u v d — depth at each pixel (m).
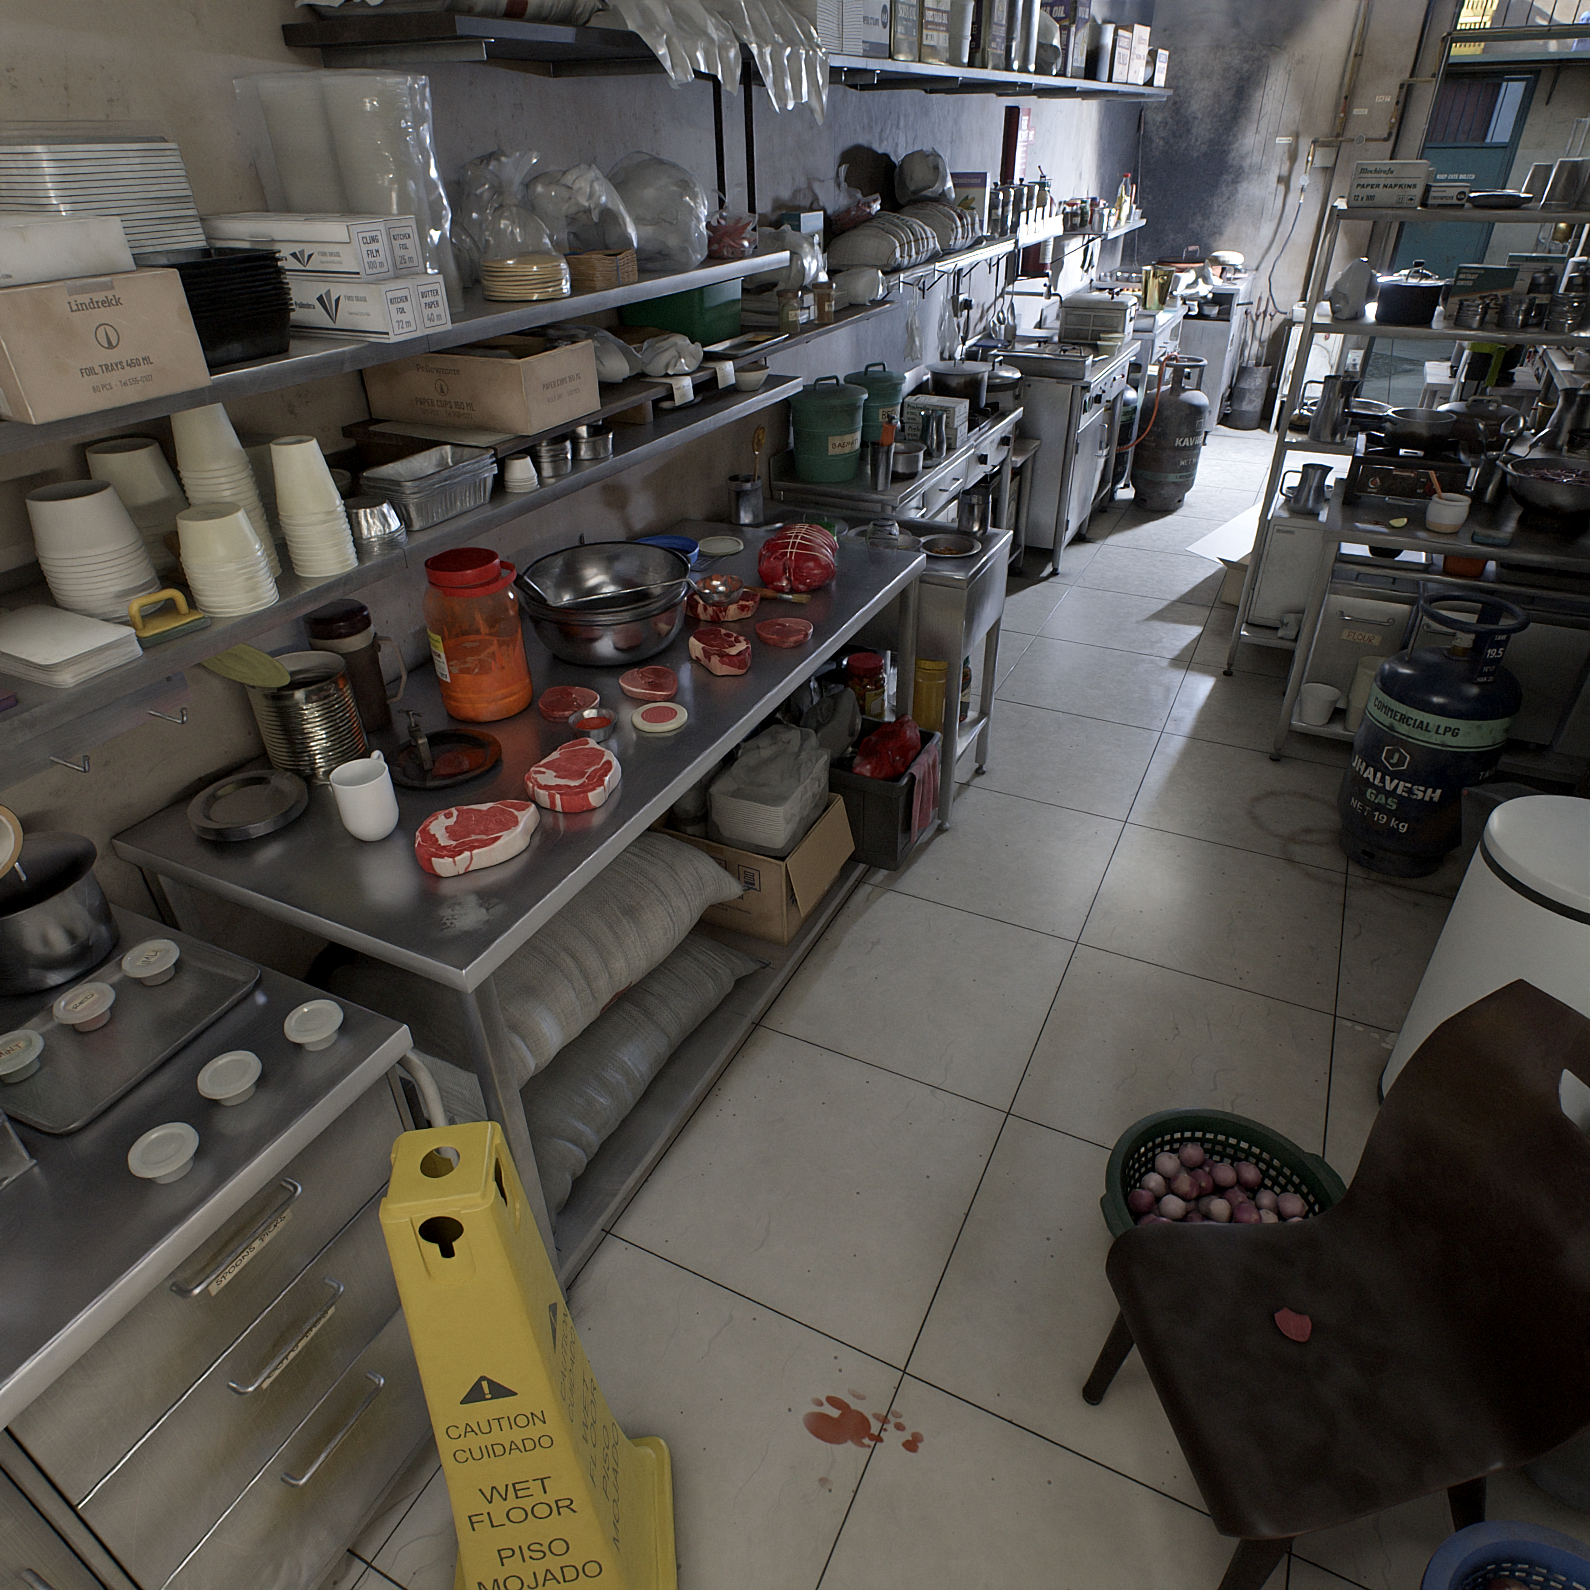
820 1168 2.083
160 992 1.312
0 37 1.260
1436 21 5.836
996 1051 2.338
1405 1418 1.276
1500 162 8.870
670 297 2.317
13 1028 1.265
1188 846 2.985
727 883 2.194
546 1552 1.272
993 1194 2.026
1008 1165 2.082
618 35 1.733
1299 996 2.469
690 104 2.492
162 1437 1.111
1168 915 2.727
